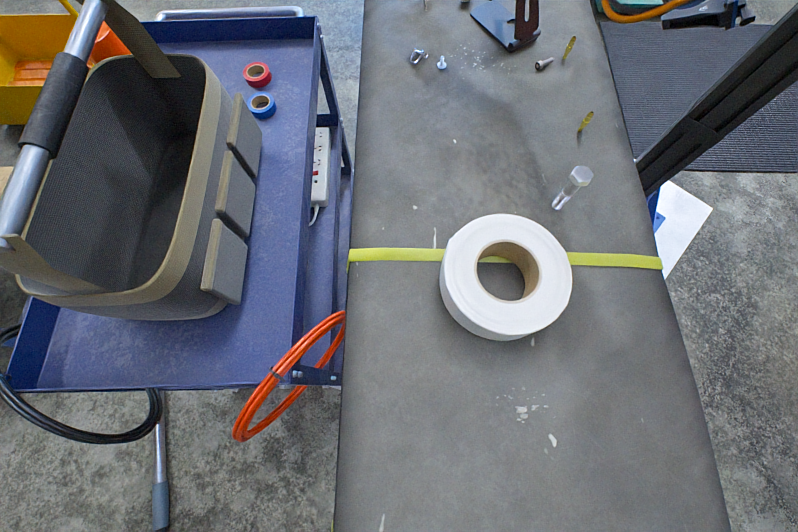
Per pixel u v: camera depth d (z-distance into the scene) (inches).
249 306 23.27
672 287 49.23
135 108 24.21
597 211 19.54
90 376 21.76
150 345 22.41
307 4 70.03
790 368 45.35
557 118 21.88
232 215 21.50
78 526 39.71
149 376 21.75
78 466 41.82
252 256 24.52
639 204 19.95
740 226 52.49
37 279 14.61
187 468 41.71
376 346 17.10
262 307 23.24
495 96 22.39
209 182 19.76
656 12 12.19
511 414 15.95
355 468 15.47
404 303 17.75
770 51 15.89
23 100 52.47
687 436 15.69
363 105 22.75
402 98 22.50
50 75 14.90
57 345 22.43
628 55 64.23
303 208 23.99
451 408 16.11
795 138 57.70
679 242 31.43
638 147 57.32
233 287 21.33
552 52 23.86
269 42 31.80
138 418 43.64
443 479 15.05
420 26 24.73
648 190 25.04
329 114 40.90
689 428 15.84
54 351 22.30
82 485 41.13
